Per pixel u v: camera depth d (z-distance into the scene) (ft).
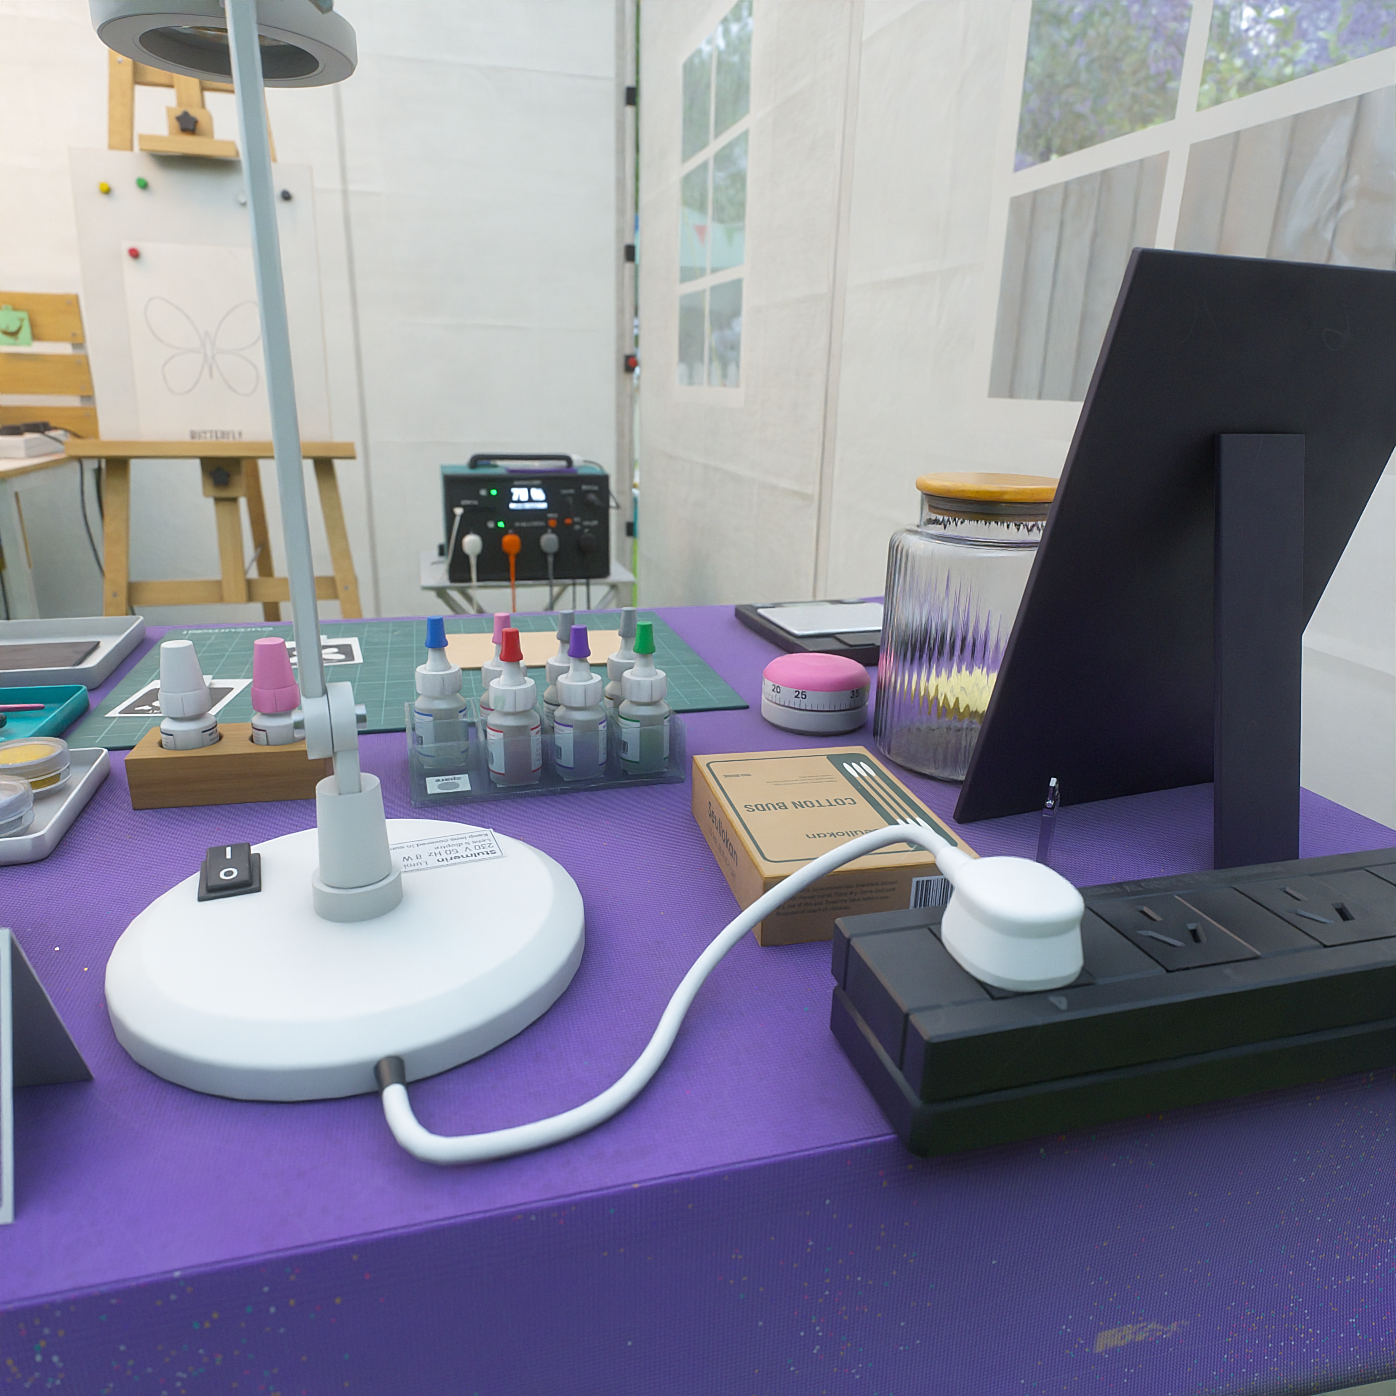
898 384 4.529
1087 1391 1.154
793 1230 0.955
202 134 6.583
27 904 1.323
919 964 0.972
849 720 2.024
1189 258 1.201
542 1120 0.960
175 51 1.809
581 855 1.496
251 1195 0.865
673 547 8.784
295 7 1.616
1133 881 1.147
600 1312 0.920
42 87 7.910
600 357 9.687
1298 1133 1.124
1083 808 1.706
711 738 1.999
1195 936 1.056
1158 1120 1.047
